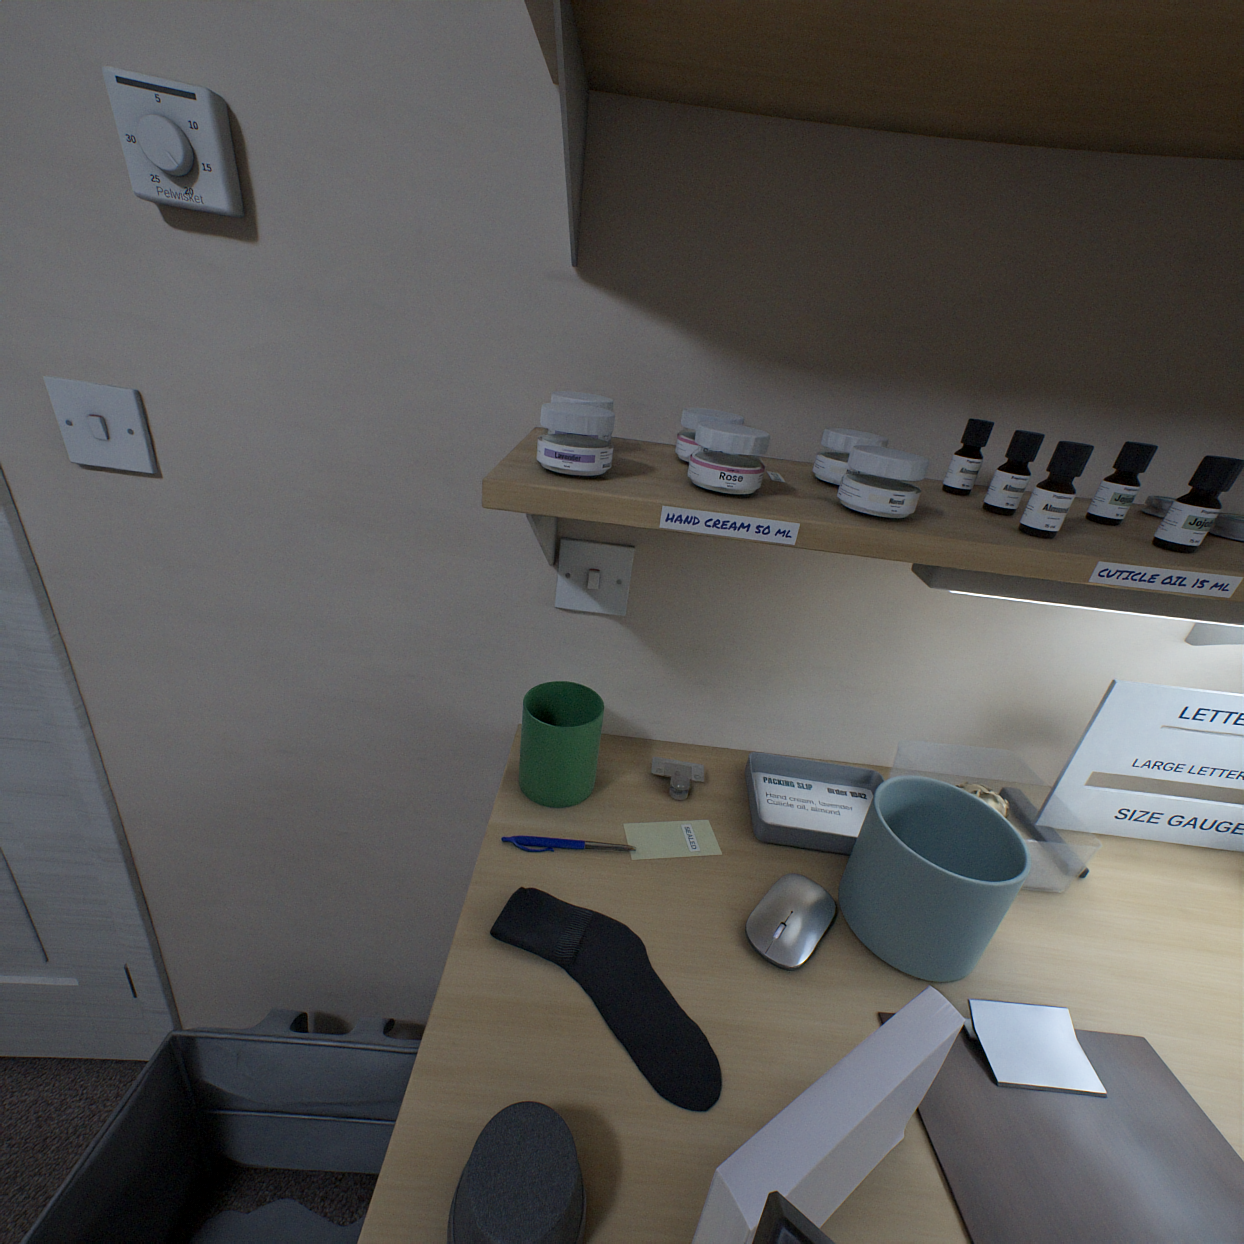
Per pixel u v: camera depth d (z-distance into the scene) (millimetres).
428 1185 379
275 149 547
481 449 654
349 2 505
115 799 890
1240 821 716
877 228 556
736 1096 440
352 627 754
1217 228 553
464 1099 419
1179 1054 518
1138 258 562
